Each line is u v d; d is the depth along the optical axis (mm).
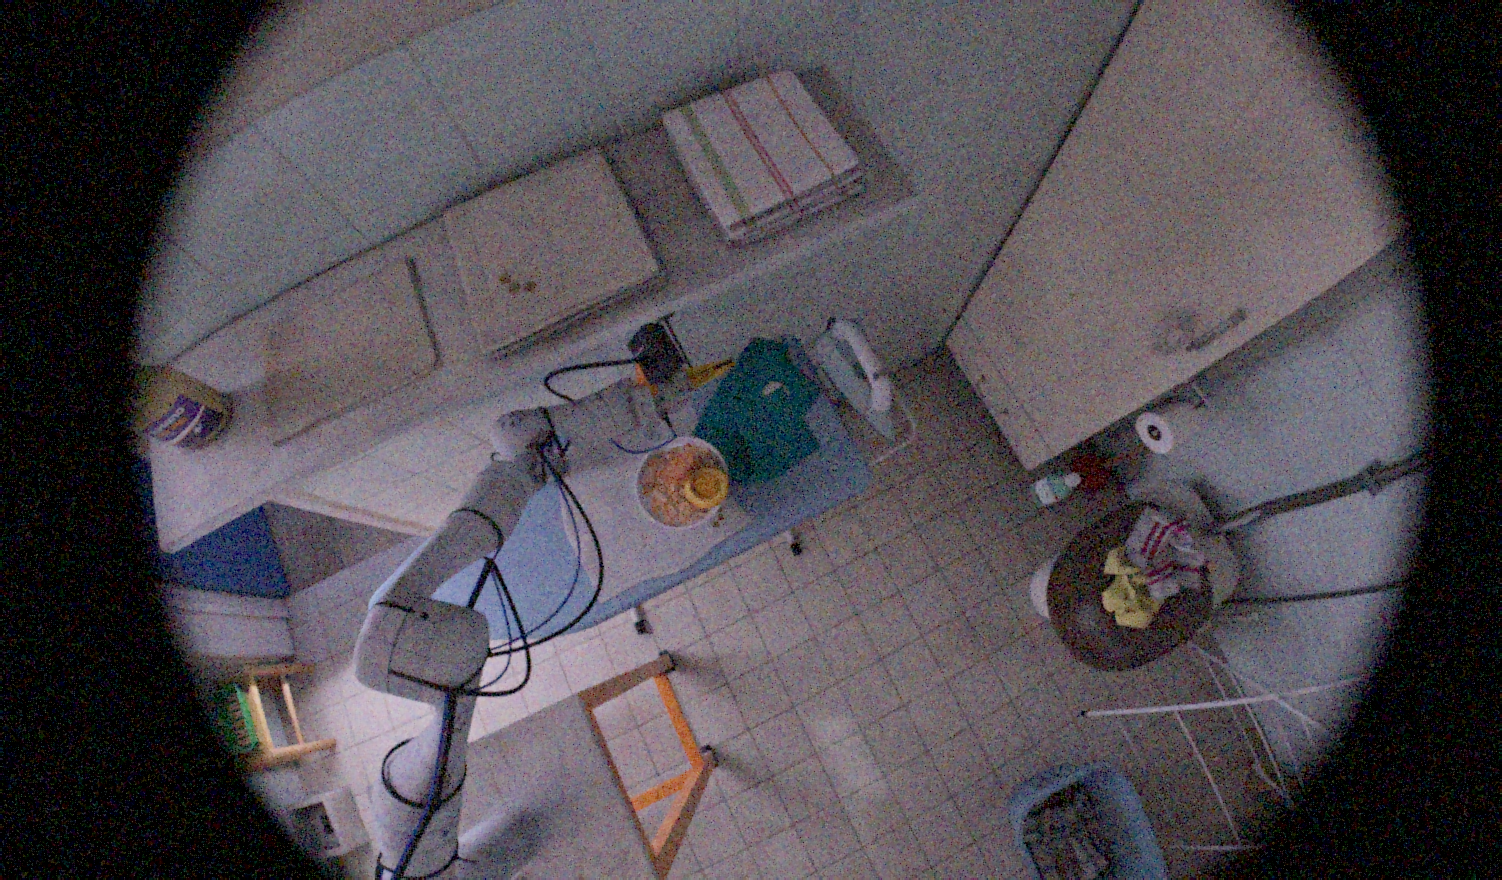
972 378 1909
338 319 554
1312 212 702
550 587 994
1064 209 1184
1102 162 1031
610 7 493
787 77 601
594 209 572
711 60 597
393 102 468
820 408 1105
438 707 464
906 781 1620
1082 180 1099
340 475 948
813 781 1623
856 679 1720
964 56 765
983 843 1556
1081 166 1085
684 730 1489
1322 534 1214
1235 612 1473
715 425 1091
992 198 1199
